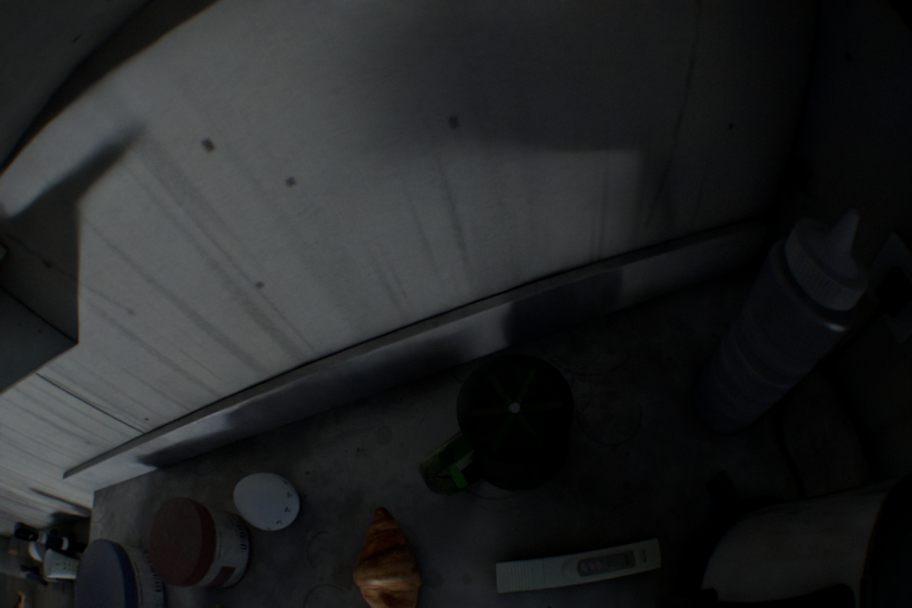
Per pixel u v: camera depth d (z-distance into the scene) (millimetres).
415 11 136
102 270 232
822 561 92
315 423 458
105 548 390
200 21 113
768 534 157
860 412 201
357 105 185
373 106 187
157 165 181
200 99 155
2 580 860
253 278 287
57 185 158
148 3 89
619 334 375
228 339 342
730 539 203
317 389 415
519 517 328
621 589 262
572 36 148
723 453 276
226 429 454
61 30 51
